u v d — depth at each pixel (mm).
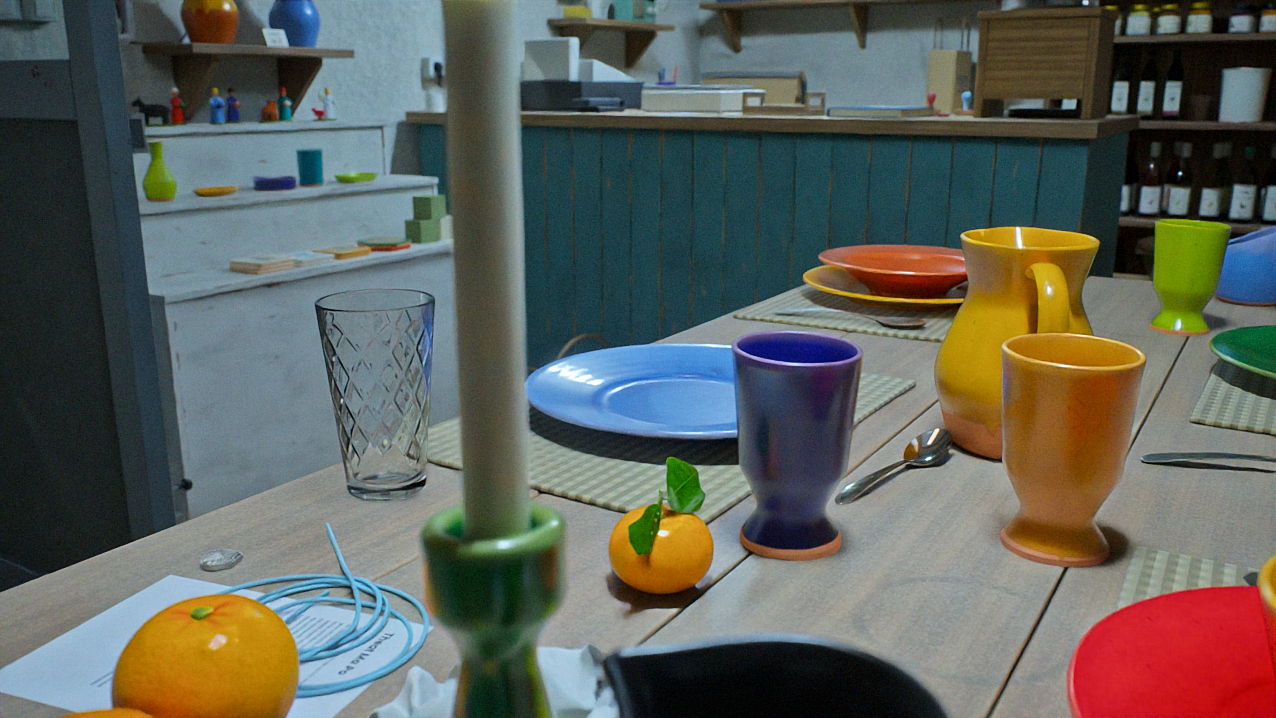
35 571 2001
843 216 2934
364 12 3476
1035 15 2658
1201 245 1190
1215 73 4194
